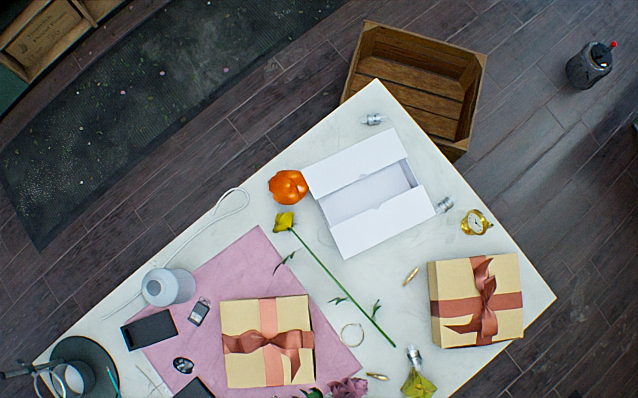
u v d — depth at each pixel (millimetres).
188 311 1322
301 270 1334
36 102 2330
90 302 2195
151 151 2283
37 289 2203
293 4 2369
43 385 2138
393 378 1293
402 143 1376
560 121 2284
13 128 2314
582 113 2289
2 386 2130
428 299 1320
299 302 1214
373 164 1266
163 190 2260
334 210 1349
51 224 2241
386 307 1319
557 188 2242
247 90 2317
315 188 1260
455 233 1342
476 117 2289
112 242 2231
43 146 2293
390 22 2356
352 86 2305
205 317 1320
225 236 1348
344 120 1386
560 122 2284
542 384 2121
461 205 1352
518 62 2325
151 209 2249
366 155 1273
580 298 2171
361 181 1359
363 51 2229
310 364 1198
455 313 1208
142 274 1336
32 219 2245
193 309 1310
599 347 2137
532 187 2244
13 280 2209
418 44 2101
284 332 1176
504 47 2336
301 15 2361
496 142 2273
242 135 2289
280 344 1174
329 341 1309
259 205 1358
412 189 1254
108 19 2370
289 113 2301
